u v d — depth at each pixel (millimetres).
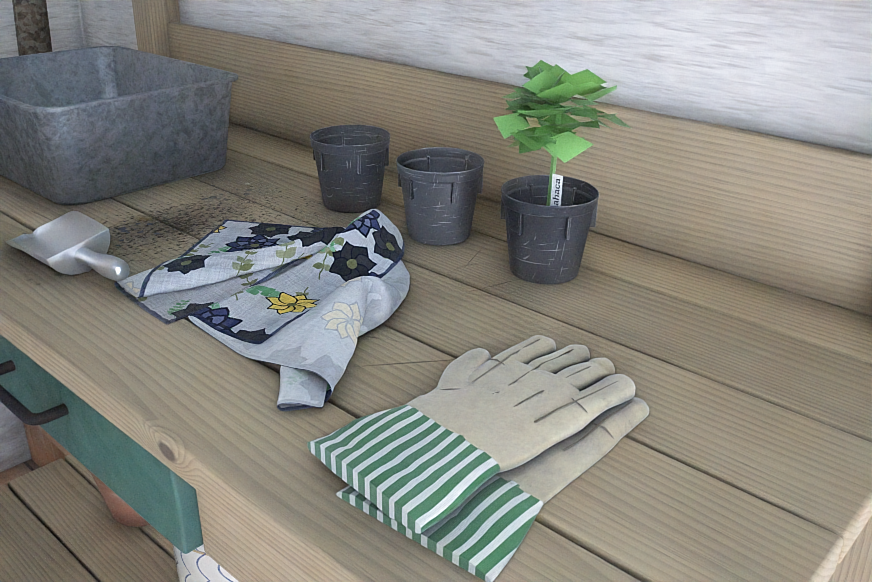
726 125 869
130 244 936
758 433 622
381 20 1157
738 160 839
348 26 1205
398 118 1148
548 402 612
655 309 808
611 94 950
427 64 1125
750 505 548
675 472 579
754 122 848
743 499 554
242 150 1281
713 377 697
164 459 619
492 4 1022
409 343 740
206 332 750
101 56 1350
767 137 816
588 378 646
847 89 778
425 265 897
